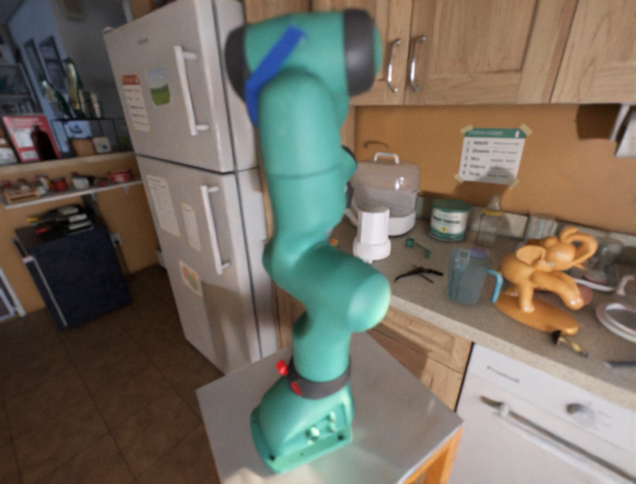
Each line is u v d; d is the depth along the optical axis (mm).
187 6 800
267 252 511
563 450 628
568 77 675
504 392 723
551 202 1032
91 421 1432
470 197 1199
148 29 962
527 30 699
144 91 1123
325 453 546
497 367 709
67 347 1876
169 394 1559
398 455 542
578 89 671
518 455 756
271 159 358
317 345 485
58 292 1897
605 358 608
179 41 875
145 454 1293
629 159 877
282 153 346
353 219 983
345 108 562
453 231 1098
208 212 997
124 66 1162
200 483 1190
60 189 2036
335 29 354
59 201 2168
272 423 538
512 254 723
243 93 397
